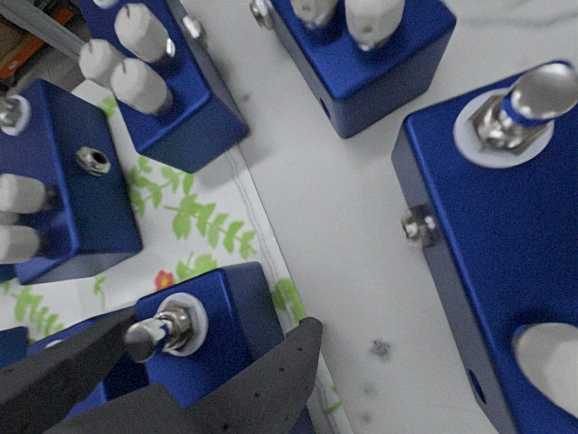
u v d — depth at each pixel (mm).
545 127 56
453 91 100
